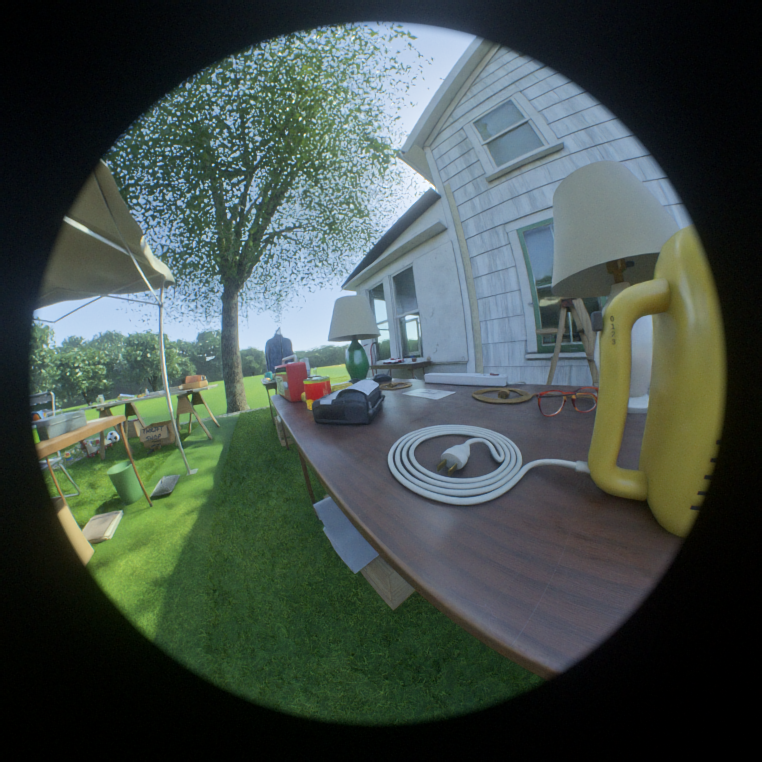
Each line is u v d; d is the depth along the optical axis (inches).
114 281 25.37
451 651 7.49
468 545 3.18
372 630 11.34
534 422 8.76
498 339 73.30
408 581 2.83
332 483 6.40
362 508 5.02
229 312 198.85
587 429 6.23
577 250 6.43
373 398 14.45
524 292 59.62
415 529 4.00
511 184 49.09
